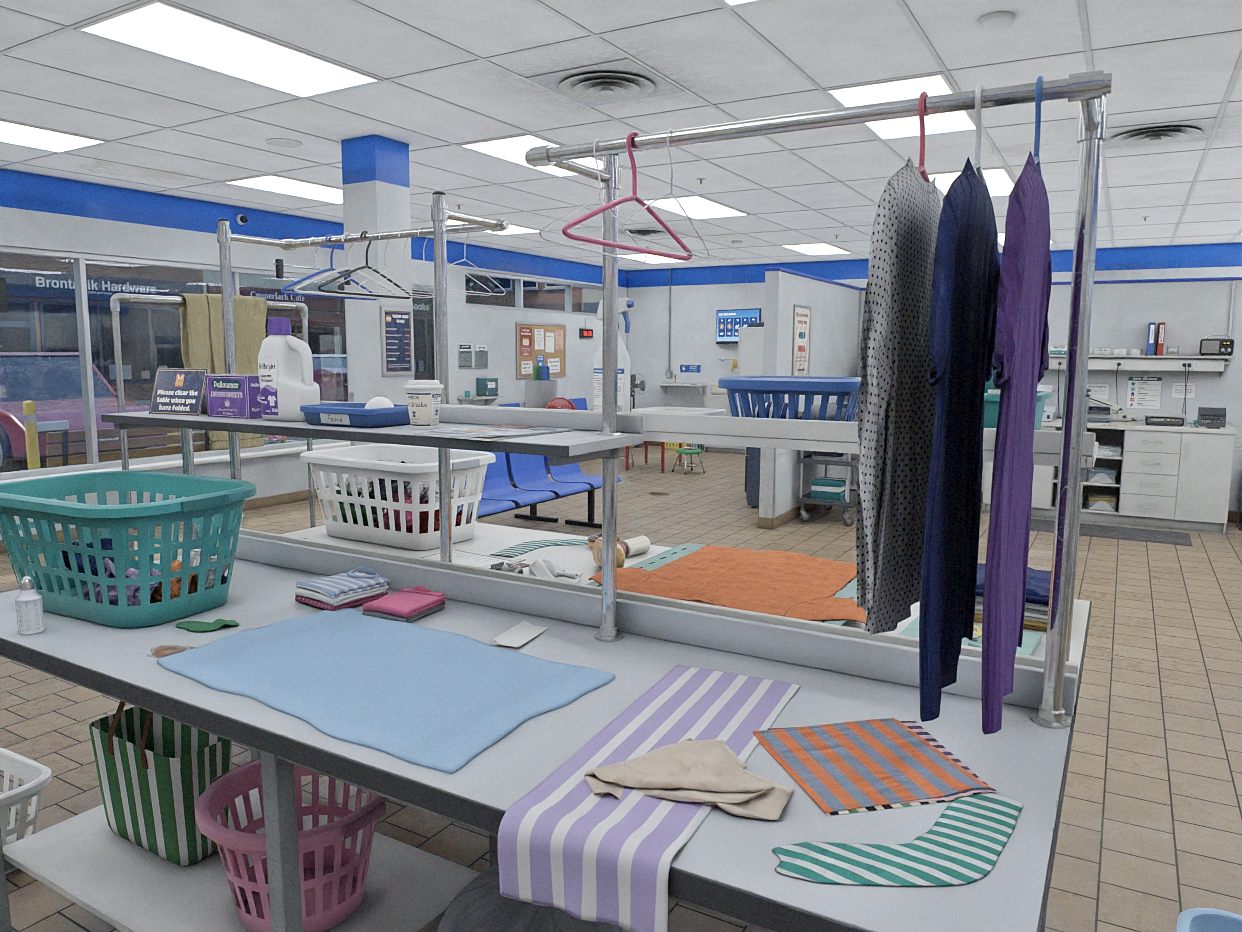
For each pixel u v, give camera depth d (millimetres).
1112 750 3332
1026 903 967
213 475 8038
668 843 1079
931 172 6457
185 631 1906
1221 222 8656
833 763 1298
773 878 1017
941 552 1116
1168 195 7247
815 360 8281
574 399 13131
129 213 7181
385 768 1284
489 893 1603
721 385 1858
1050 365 8348
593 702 1533
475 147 5729
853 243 10652
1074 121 4994
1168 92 4410
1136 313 8158
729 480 10477
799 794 1213
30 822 2527
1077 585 5743
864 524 1098
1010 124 5081
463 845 2683
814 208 8111
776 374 7392
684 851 1072
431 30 3651
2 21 3506
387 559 2351
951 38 3703
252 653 1758
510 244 10930
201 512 1972
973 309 1204
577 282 13064
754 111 4867
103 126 5180
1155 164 6081
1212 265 10292
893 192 1077
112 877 2080
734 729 1418
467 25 3595
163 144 5645
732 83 4362
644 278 14168
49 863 2132
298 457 8862
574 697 1540
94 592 1917
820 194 7395
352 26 3602
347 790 2126
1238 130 5125
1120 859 2603
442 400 2249
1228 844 2677
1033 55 3899
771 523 7549
